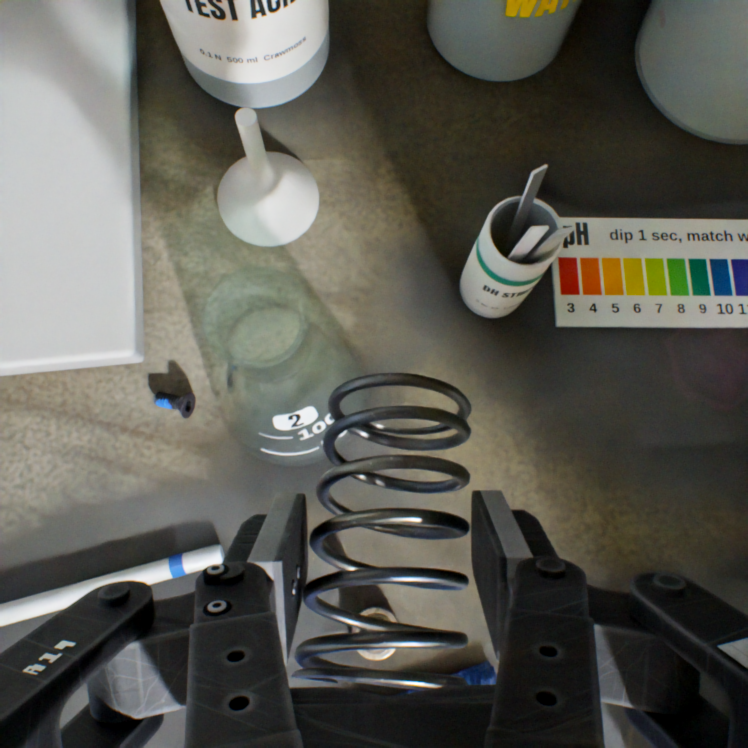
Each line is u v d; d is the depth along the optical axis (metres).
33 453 0.272
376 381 0.159
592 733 0.068
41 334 0.268
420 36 0.328
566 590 0.106
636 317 0.294
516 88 0.323
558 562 0.112
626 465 0.280
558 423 0.283
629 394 0.288
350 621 0.163
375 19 0.330
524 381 0.287
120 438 0.275
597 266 0.300
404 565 0.267
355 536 0.269
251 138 0.247
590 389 0.288
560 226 0.237
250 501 0.271
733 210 0.311
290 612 0.129
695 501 0.277
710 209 0.311
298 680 0.255
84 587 0.252
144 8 0.326
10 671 0.088
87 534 0.265
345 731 0.077
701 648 0.091
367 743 0.075
